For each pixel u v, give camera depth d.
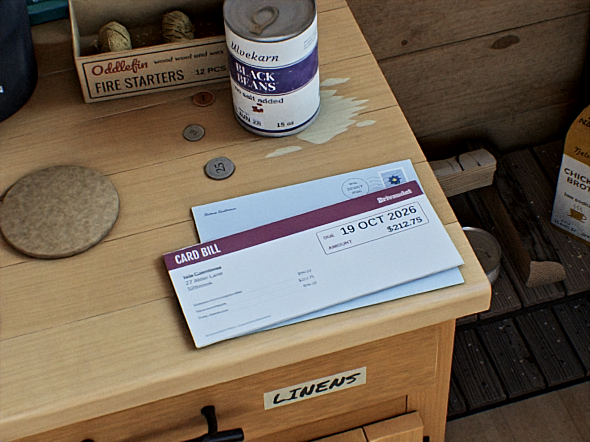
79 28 1.112
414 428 1.072
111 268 0.946
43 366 0.889
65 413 0.877
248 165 1.012
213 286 0.926
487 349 1.844
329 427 1.064
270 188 0.994
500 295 1.629
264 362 0.904
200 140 1.033
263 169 1.008
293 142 1.027
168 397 0.922
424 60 1.636
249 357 0.894
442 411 1.102
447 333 1.008
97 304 0.924
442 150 1.784
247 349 0.893
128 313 0.918
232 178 1.003
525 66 1.704
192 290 0.923
